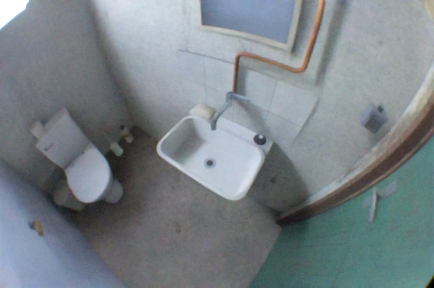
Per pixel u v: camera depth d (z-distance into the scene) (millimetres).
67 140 979
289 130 604
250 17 382
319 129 518
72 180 930
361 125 355
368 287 111
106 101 1383
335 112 434
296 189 863
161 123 1329
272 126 646
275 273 663
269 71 494
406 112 226
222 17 427
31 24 392
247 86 582
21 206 450
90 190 899
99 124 1411
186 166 752
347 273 228
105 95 1345
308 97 461
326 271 324
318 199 689
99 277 645
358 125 397
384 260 129
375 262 156
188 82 757
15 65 421
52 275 284
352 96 360
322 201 612
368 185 377
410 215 126
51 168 997
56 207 947
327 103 435
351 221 385
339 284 220
